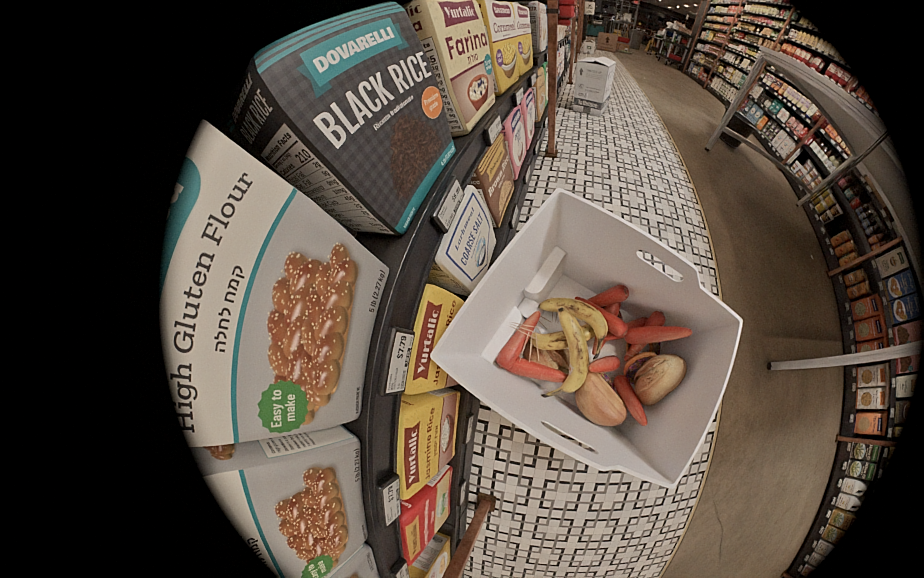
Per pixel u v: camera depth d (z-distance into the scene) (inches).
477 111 8.44
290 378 2.20
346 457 3.35
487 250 15.88
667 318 16.54
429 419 9.17
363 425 4.58
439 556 6.84
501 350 15.13
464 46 4.66
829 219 19.62
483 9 3.96
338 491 2.52
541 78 19.11
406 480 6.31
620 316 19.70
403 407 7.69
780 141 30.64
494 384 10.80
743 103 41.35
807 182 25.03
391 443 5.53
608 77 25.39
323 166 2.63
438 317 9.88
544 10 9.79
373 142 3.63
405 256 6.46
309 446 2.33
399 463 6.39
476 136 8.76
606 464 7.42
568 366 17.02
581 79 27.10
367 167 3.84
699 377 11.47
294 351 2.43
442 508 9.24
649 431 12.94
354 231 6.86
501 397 9.45
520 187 21.28
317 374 3.07
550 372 15.60
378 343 5.52
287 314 2.29
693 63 63.07
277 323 2.01
